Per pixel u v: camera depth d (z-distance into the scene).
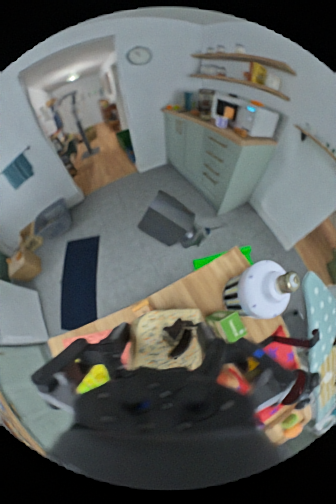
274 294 0.168
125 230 1.475
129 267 1.307
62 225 1.557
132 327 0.124
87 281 1.258
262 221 1.466
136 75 0.633
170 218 1.008
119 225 1.506
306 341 0.140
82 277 1.276
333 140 0.264
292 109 0.404
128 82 0.686
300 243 1.324
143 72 0.618
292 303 1.050
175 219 1.020
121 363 0.056
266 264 0.209
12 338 0.497
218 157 0.993
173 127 1.239
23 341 0.600
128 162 2.031
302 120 0.404
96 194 1.750
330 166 0.426
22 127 0.463
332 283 1.037
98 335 0.284
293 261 1.238
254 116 0.551
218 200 1.324
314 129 0.342
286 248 1.284
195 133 1.032
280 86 0.302
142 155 1.651
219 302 0.314
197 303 0.317
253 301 0.188
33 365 0.576
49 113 1.519
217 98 0.659
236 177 1.009
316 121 0.294
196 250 1.350
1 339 0.374
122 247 1.395
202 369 0.052
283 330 0.261
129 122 1.189
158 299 0.325
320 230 1.393
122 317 0.308
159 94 0.940
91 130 2.490
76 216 1.611
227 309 0.295
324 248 1.265
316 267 1.171
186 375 0.054
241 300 0.214
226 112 0.656
